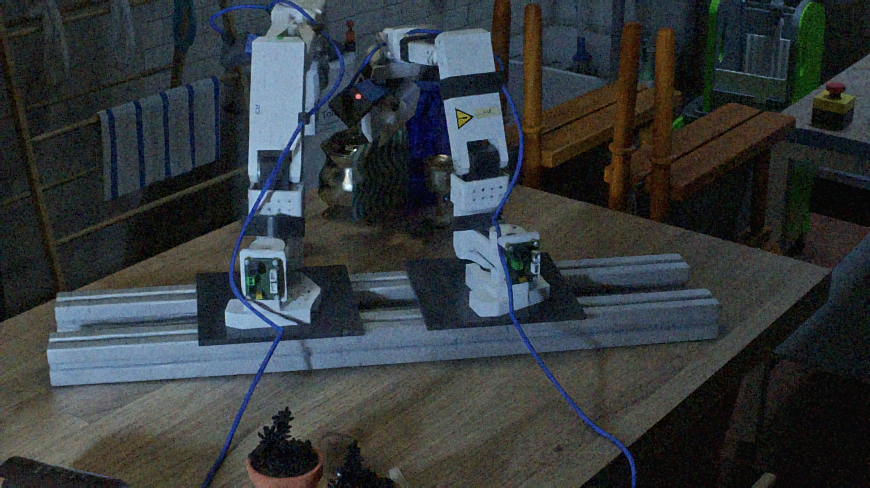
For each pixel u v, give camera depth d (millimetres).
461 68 1350
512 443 1203
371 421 1236
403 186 1665
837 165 2591
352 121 1486
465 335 1338
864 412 3071
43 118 3423
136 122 3162
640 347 1374
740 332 1406
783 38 3747
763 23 3774
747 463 2875
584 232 1653
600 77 4904
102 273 3731
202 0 3774
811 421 3036
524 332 1356
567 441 1206
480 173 1362
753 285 1514
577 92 4639
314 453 1085
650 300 1387
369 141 1623
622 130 1795
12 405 1250
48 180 3489
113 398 1267
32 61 3345
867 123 2641
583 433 1219
